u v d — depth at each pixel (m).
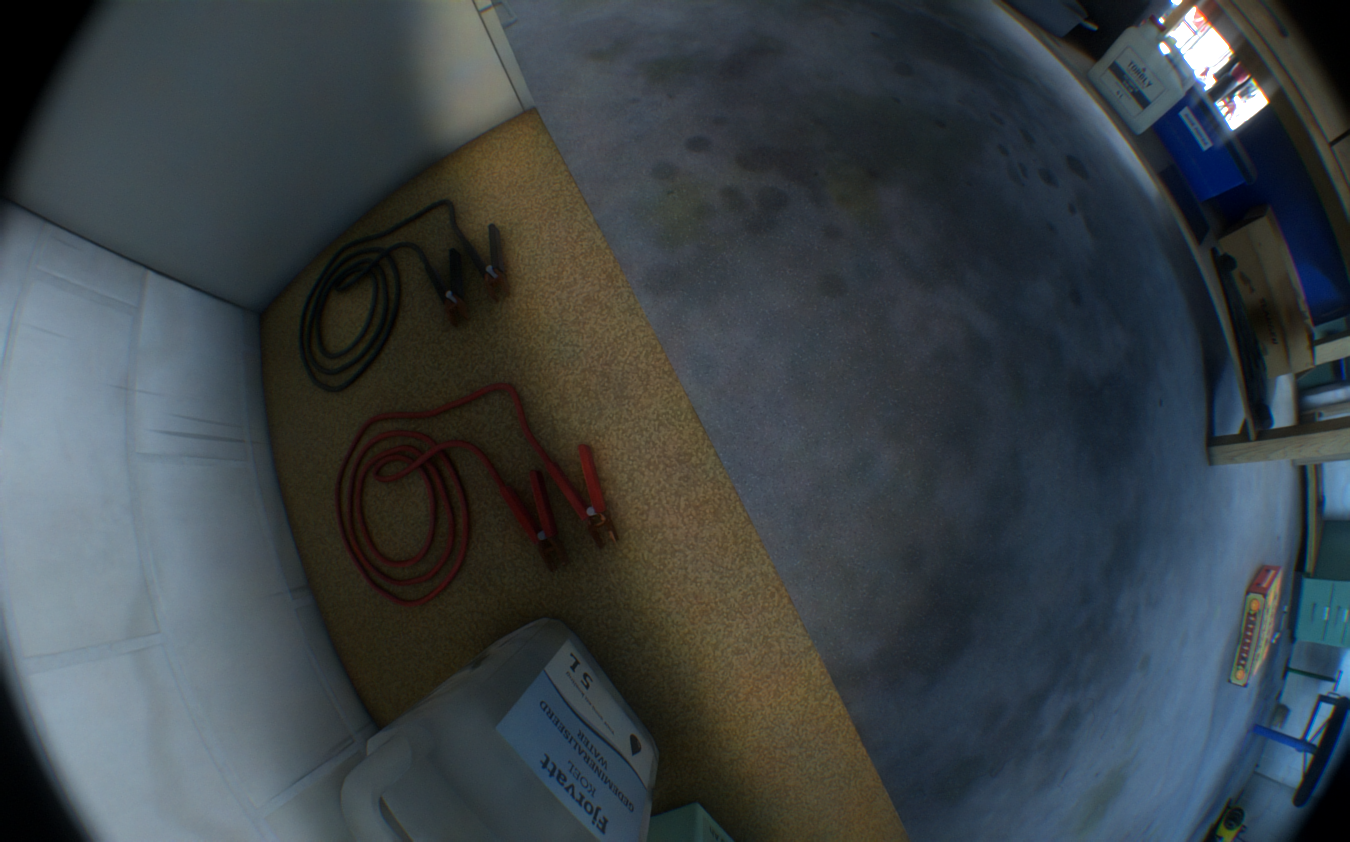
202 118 0.136
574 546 0.383
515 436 0.395
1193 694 0.428
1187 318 0.555
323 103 0.250
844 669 0.511
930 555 0.526
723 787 0.349
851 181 0.591
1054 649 0.495
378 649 0.372
